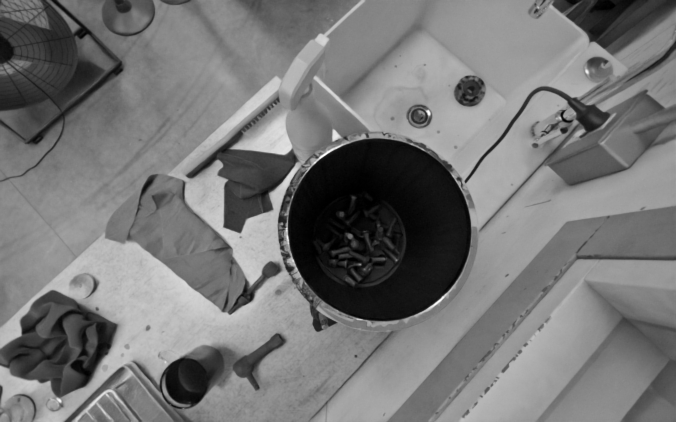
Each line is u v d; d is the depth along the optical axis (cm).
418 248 53.1
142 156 160.3
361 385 53.7
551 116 64.5
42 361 58.3
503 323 33.8
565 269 33.0
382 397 44.3
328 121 51.4
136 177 158.7
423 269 46.3
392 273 61.0
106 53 168.7
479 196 68.7
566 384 28.6
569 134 71.8
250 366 57.7
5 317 149.4
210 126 162.3
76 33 167.1
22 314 62.0
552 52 82.2
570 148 46.2
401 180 47.7
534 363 28.9
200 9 172.0
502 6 83.1
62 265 152.7
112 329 61.2
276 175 64.1
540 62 86.5
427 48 107.6
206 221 64.4
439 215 43.1
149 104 164.3
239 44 168.8
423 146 34.9
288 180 65.5
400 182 48.7
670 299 22.9
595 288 29.3
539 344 29.2
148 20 169.9
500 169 69.5
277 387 59.7
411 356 47.2
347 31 79.9
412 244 57.2
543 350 29.1
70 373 57.2
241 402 59.4
